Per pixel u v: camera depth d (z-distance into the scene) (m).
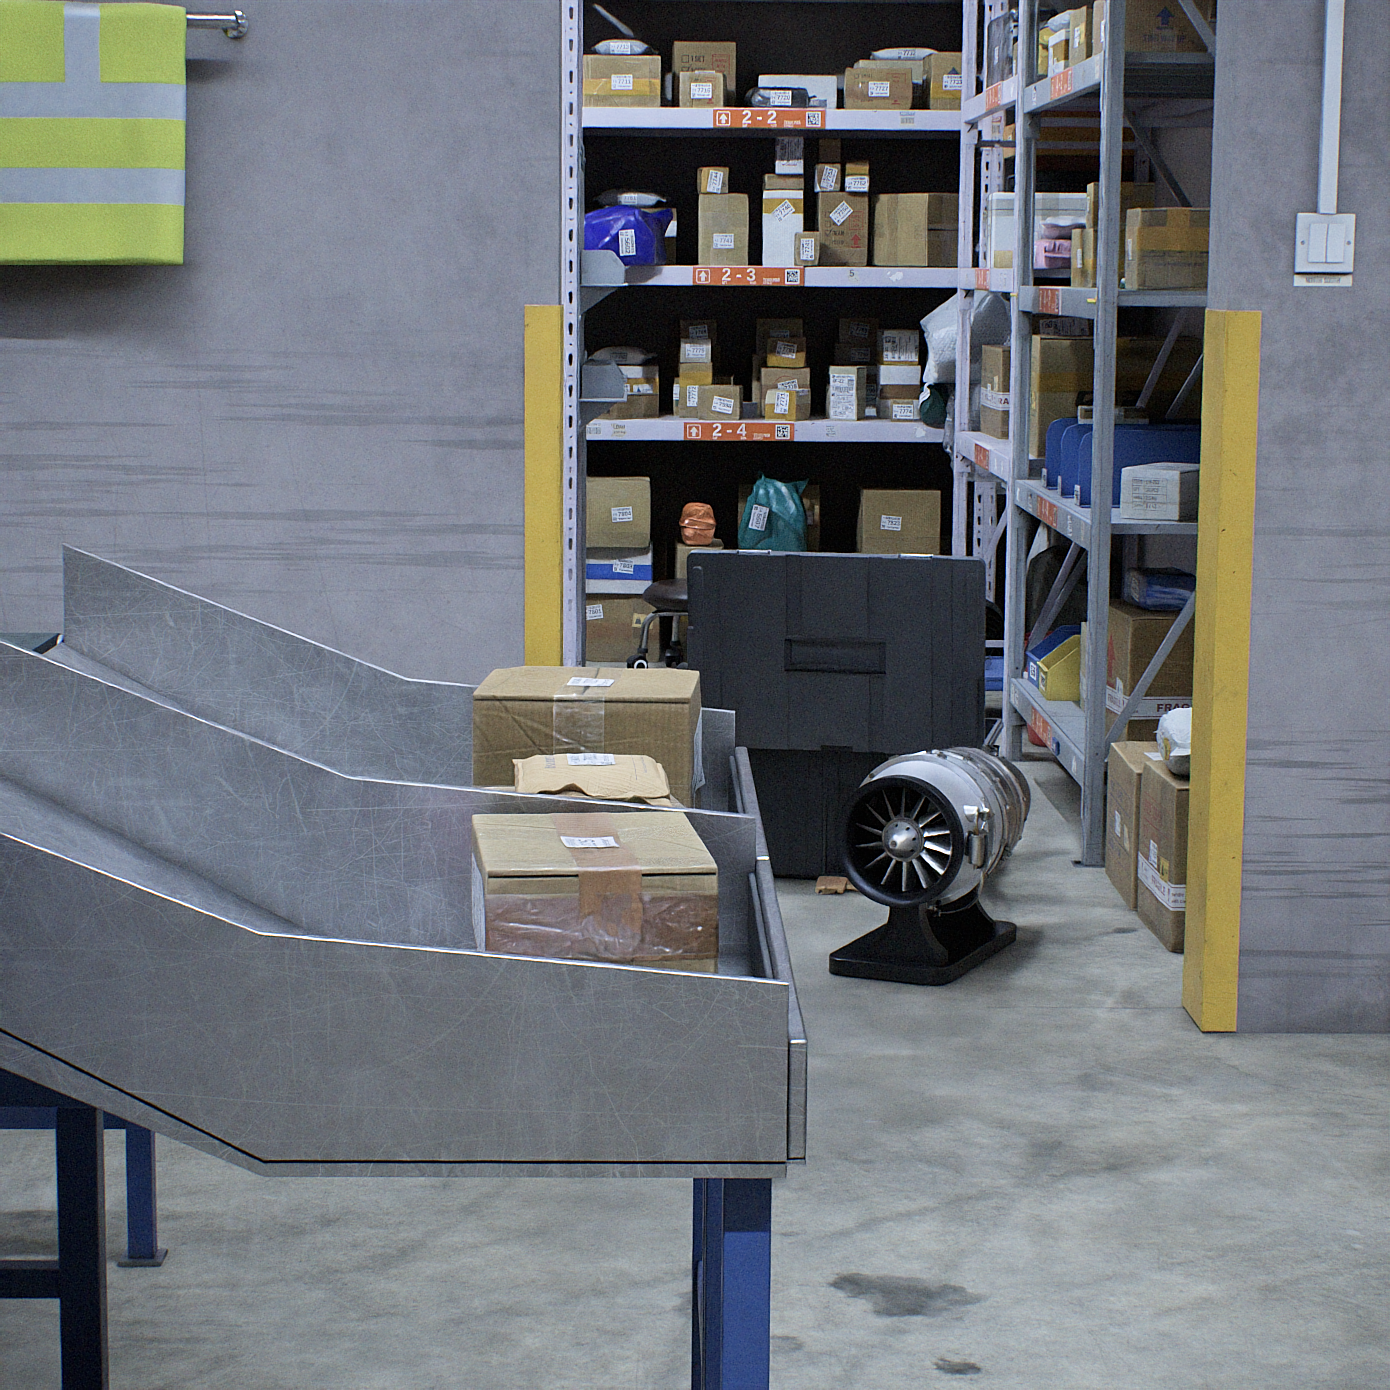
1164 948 5.111
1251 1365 3.166
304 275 4.352
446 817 2.321
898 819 4.823
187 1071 1.788
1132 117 6.849
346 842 2.322
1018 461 6.933
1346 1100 4.182
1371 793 4.495
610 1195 3.727
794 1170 3.837
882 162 9.172
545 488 4.401
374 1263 3.466
